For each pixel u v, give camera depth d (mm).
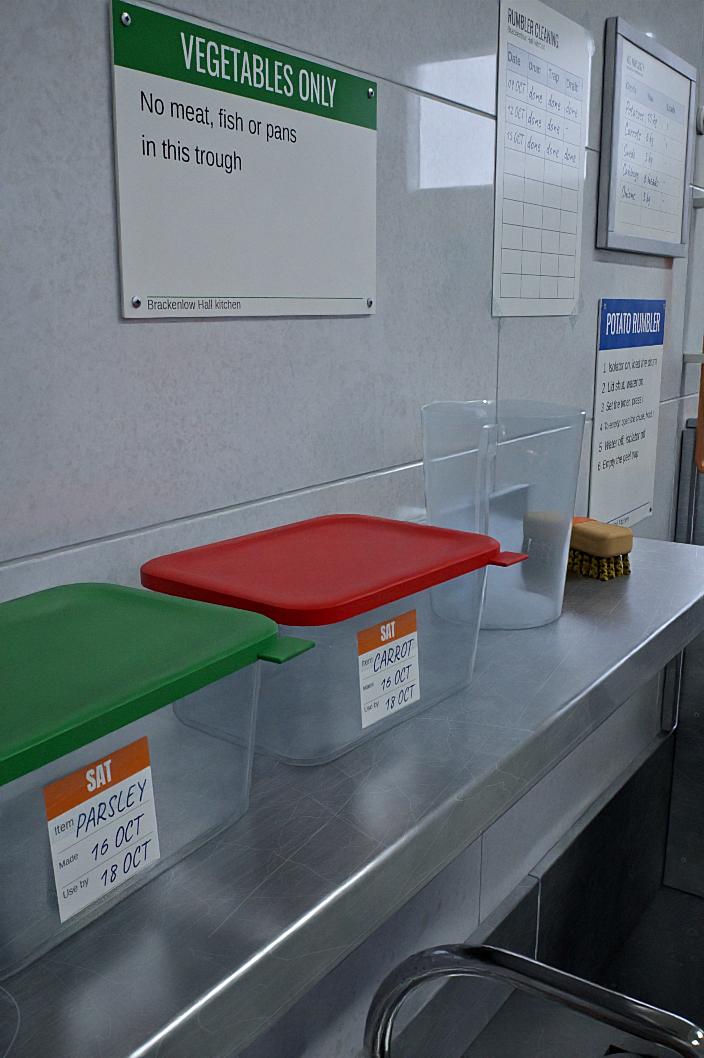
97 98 536
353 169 729
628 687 656
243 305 649
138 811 370
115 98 542
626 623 713
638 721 1508
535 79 957
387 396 813
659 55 1190
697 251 1459
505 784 507
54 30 508
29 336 520
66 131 523
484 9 865
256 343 671
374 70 742
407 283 817
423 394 860
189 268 605
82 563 569
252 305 657
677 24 1274
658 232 1270
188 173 594
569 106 1029
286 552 558
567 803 1293
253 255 651
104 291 558
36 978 335
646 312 1295
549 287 1042
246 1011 344
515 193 952
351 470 784
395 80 766
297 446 723
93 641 411
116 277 564
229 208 627
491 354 956
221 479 659
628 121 1139
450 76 832
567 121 1029
